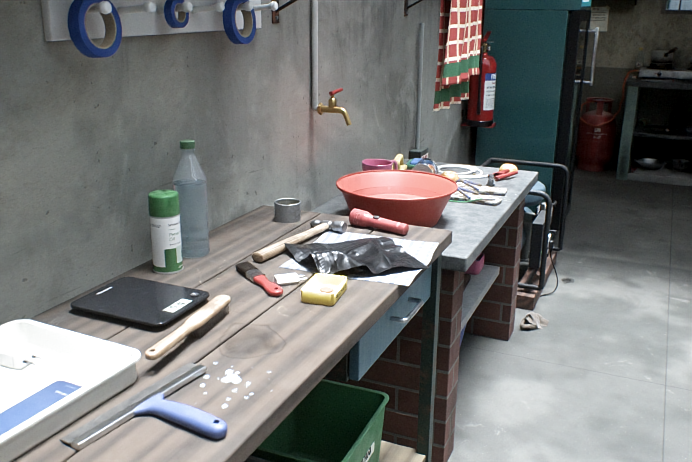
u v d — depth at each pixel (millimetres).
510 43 4055
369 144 2856
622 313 3409
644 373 2862
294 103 2235
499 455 2337
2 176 1271
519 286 3459
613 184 5806
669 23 5993
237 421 1039
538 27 3973
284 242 1727
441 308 2107
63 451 967
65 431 1011
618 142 6403
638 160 6090
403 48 3073
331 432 2008
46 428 985
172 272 1588
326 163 2508
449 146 3947
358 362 1474
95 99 1454
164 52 1632
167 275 1579
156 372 1172
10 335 1236
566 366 2910
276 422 1080
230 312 1397
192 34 1718
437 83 2642
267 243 1794
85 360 1195
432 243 1800
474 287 2813
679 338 3163
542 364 2923
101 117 1476
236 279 1561
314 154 2411
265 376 1163
